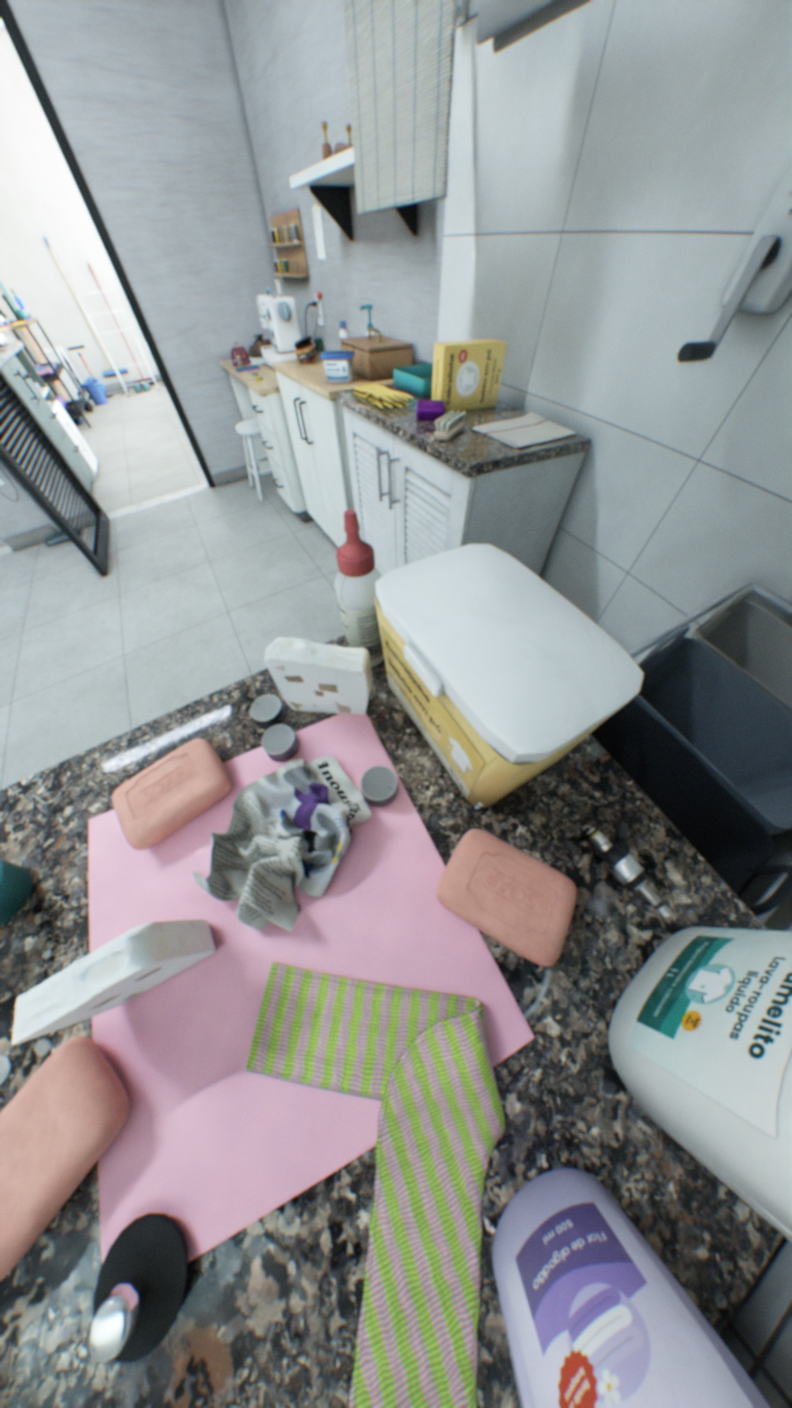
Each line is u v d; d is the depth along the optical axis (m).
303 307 1.748
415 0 0.430
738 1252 0.136
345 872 0.238
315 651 0.254
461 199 0.789
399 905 0.226
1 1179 0.136
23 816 0.260
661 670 0.673
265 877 0.212
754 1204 0.102
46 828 0.255
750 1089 0.104
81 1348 0.124
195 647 1.593
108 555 2.079
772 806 0.495
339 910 0.225
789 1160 0.087
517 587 0.221
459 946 0.212
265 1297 0.133
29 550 2.167
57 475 2.016
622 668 0.184
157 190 1.420
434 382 0.881
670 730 0.494
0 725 1.369
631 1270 0.104
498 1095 0.164
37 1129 0.145
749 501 0.610
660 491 0.742
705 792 0.464
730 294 0.471
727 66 0.397
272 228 1.613
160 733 0.302
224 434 2.334
